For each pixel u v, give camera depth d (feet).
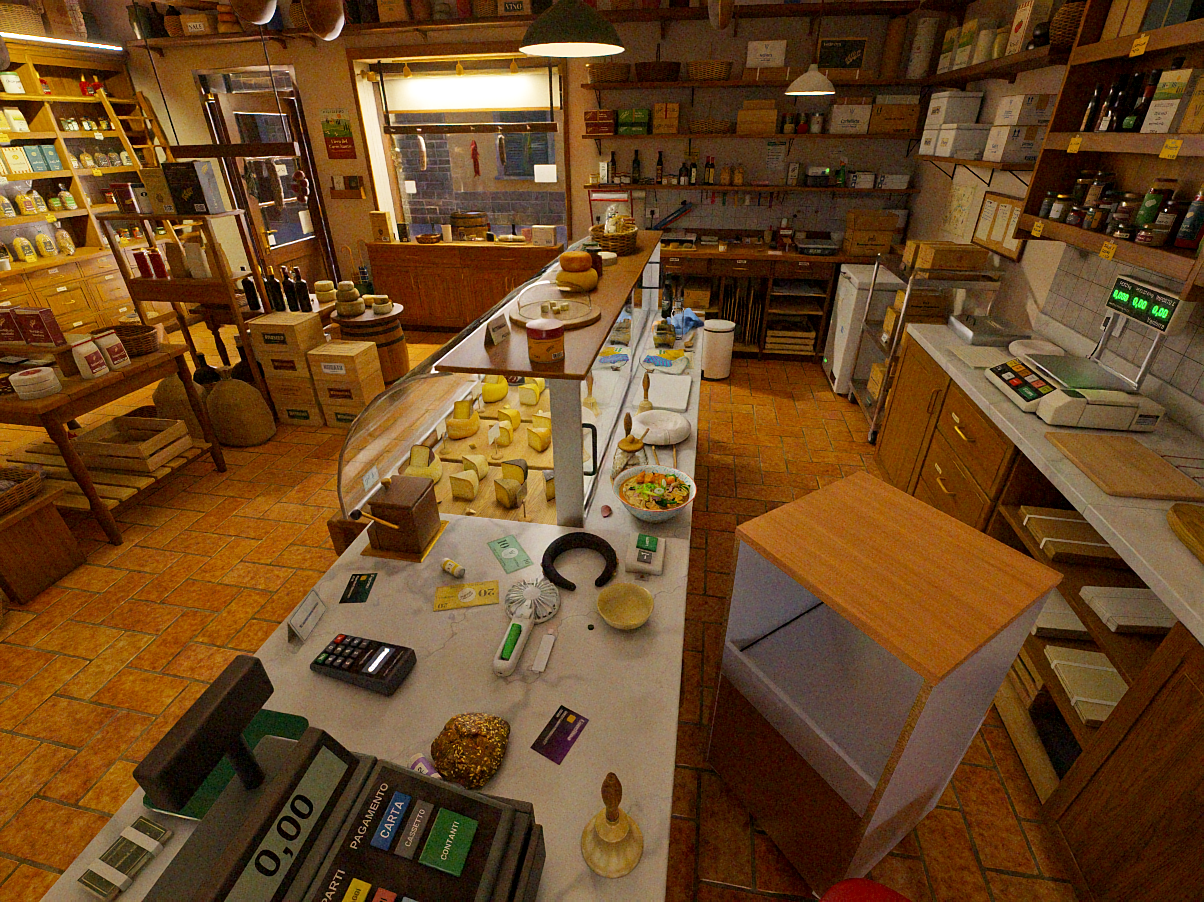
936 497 7.611
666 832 2.411
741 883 4.777
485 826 2.037
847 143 14.677
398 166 16.801
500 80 16.050
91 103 16.673
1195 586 3.763
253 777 1.988
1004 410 6.222
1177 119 5.554
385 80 16.572
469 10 14.280
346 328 12.593
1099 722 4.643
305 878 1.760
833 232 15.308
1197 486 4.742
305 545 8.841
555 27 5.347
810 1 13.352
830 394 13.811
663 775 2.630
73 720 6.133
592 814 2.478
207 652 6.982
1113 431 5.768
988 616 3.321
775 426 12.320
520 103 16.258
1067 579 5.097
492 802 2.113
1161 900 3.575
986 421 6.457
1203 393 5.692
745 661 4.501
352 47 15.603
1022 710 5.740
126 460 9.407
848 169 14.969
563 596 3.667
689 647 7.033
